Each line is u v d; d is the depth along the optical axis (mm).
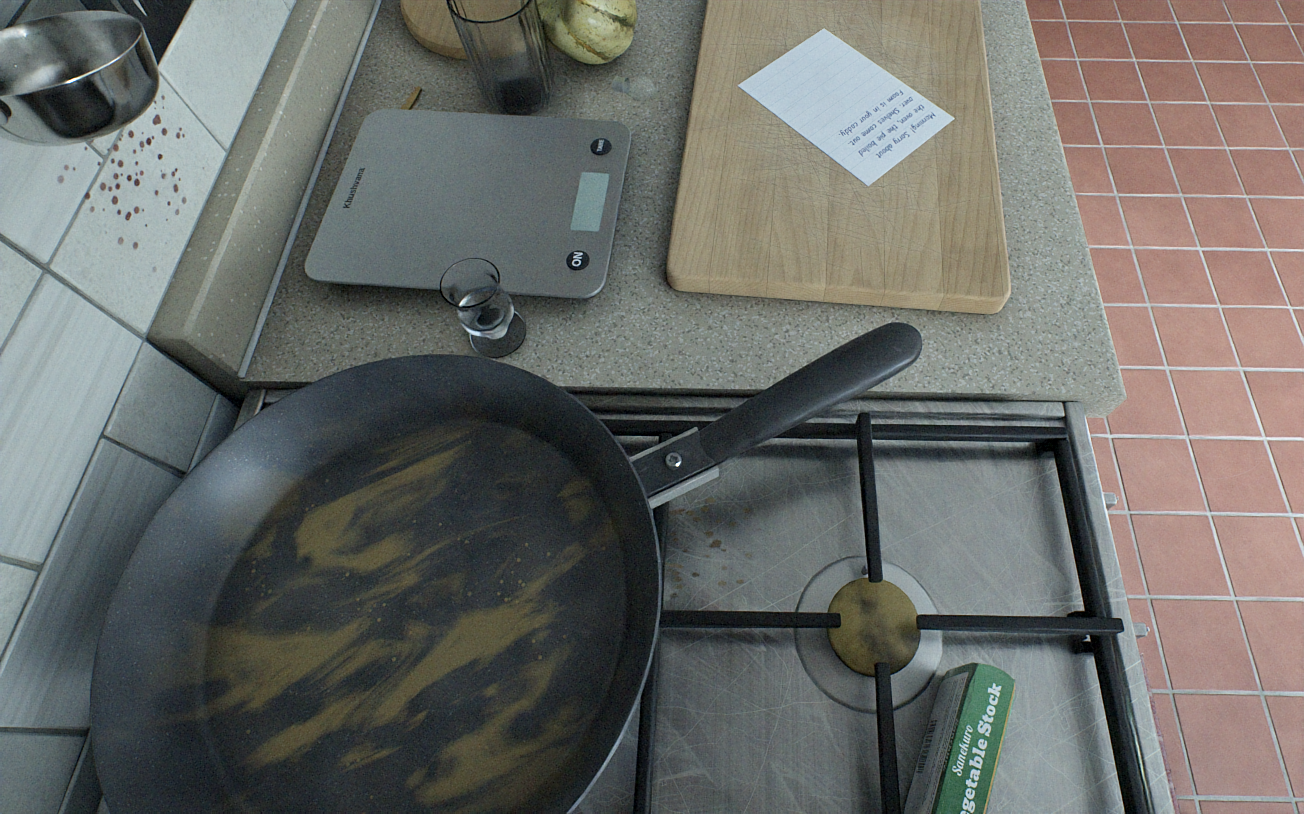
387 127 612
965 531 495
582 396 533
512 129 611
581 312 554
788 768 430
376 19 707
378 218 567
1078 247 585
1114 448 1469
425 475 463
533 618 423
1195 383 1538
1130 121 1887
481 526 448
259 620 422
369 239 558
